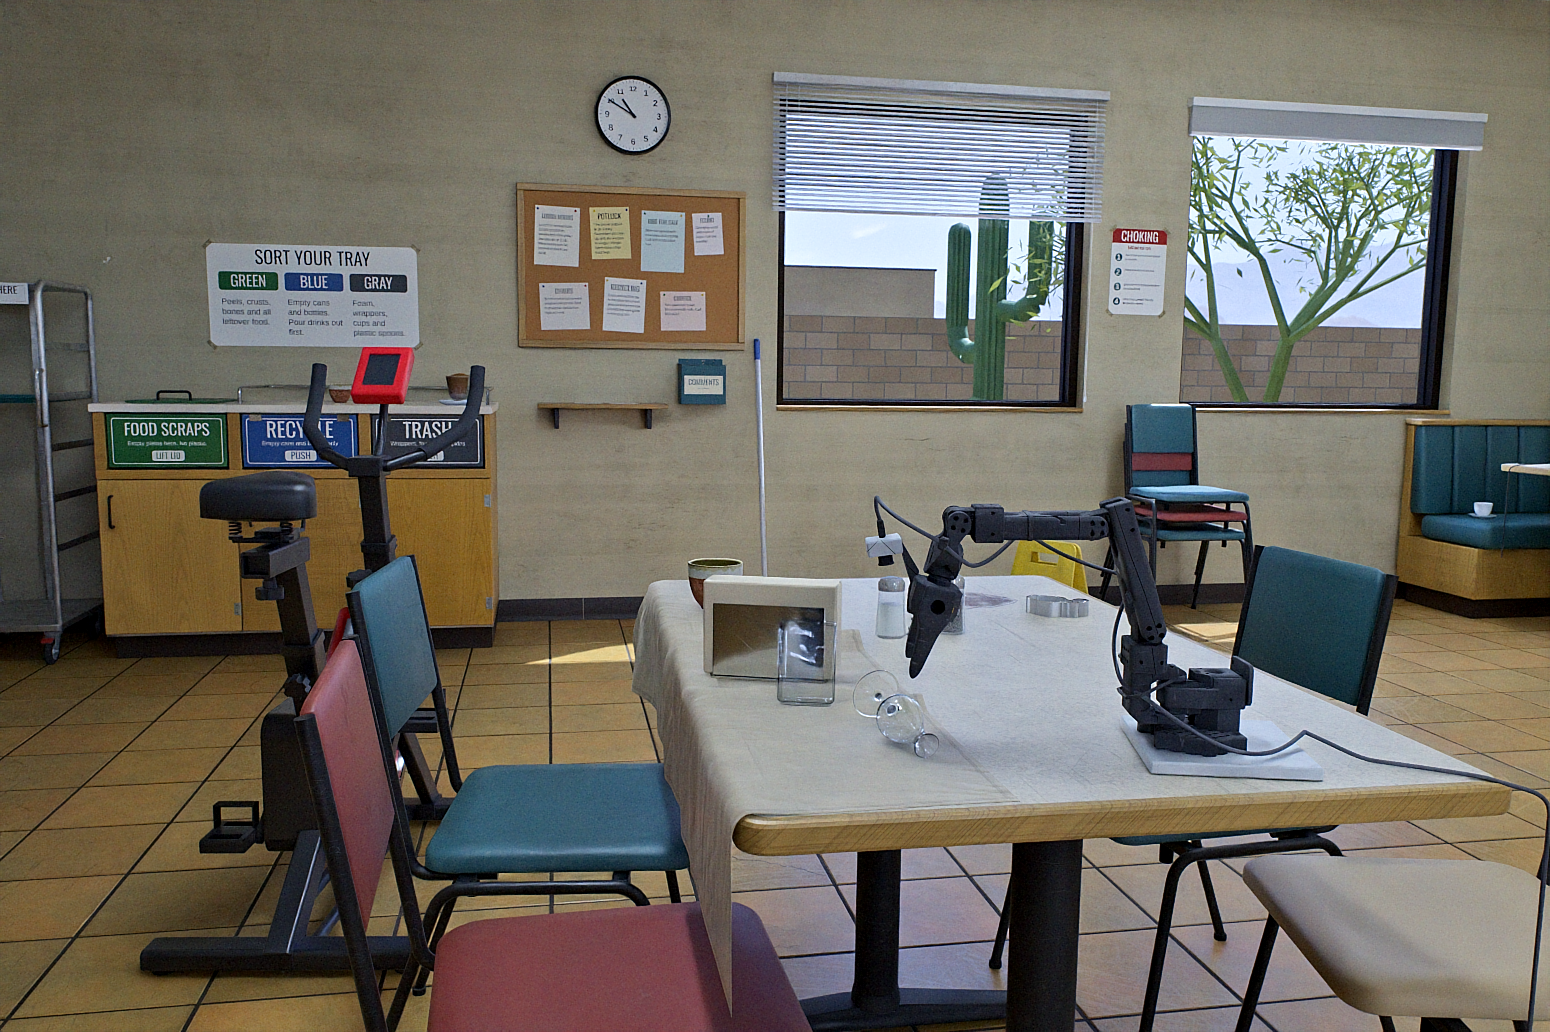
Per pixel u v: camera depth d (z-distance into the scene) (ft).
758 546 18.396
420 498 15.477
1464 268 20.032
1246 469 19.750
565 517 17.801
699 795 4.179
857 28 17.705
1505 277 20.195
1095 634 5.888
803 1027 4.186
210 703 13.336
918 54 17.918
